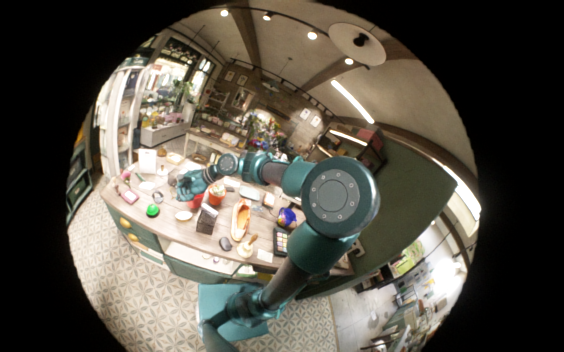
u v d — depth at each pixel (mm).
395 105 979
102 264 348
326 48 775
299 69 1865
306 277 201
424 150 959
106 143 237
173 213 495
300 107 4087
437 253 1805
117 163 392
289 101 3935
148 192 469
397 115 1146
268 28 631
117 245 616
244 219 699
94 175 577
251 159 327
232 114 4170
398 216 705
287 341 872
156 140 1816
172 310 642
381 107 1352
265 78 3296
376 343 793
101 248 419
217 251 500
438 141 582
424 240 2621
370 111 1790
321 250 154
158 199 474
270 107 4030
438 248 1831
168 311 611
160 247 532
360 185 113
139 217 368
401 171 748
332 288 1007
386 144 936
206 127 1936
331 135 4085
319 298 1496
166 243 603
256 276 911
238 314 348
